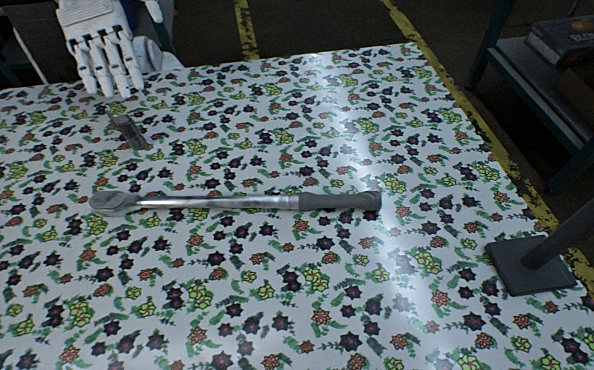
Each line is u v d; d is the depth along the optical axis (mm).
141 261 396
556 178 1264
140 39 1223
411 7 2189
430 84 562
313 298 365
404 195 437
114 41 486
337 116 525
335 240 403
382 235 405
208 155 487
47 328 355
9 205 448
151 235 415
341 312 355
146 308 364
